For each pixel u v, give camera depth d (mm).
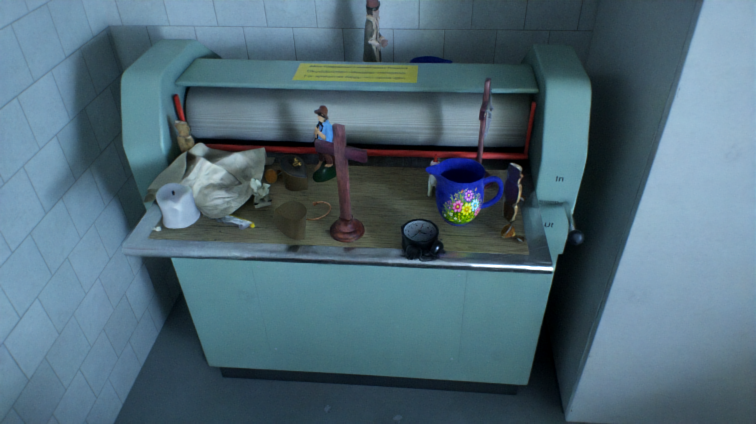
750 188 1121
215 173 1223
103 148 1680
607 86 1410
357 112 1313
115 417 1793
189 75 1337
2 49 1251
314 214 1176
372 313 1599
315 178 1267
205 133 1381
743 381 1505
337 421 1776
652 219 1191
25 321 1363
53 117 1445
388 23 1602
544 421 1761
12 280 1315
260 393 1864
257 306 1625
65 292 1522
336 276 1517
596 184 1471
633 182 1208
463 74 1314
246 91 1349
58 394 1498
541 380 1882
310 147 1340
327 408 1803
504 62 1644
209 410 1817
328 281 1532
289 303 1602
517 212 1167
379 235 1116
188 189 1134
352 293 1554
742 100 1006
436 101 1303
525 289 1488
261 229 1139
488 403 1816
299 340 1704
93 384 1666
